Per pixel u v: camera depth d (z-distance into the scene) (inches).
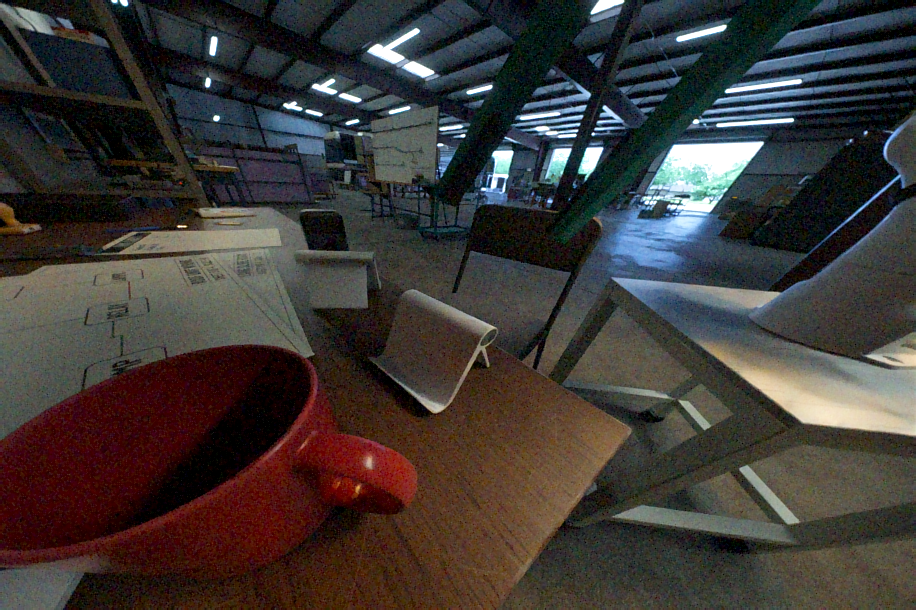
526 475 5.83
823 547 18.77
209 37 405.86
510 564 4.45
